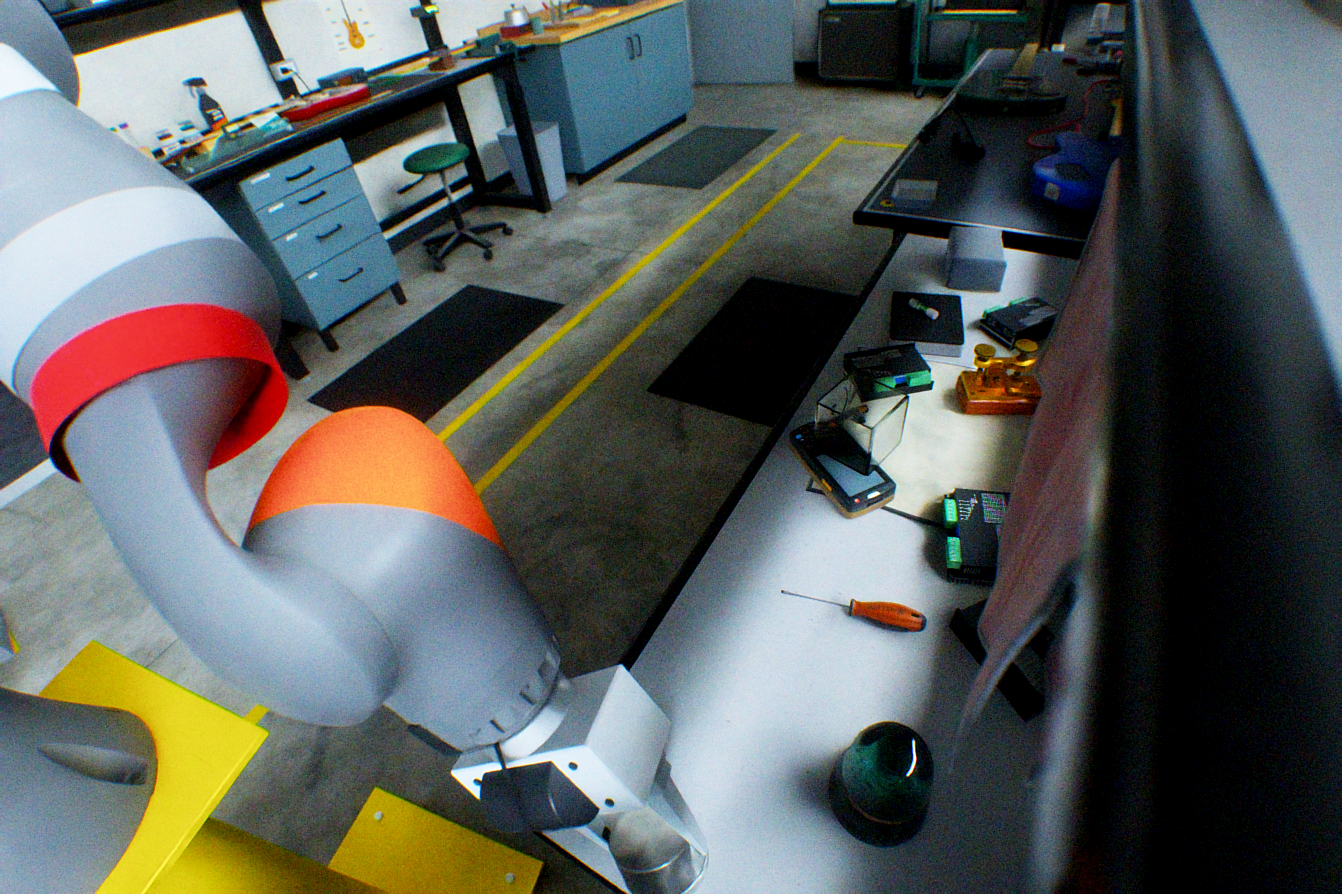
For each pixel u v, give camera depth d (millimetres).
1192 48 169
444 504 317
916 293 981
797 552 677
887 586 631
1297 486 52
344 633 258
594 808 354
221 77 2431
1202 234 88
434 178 3519
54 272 237
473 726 324
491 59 2774
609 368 2328
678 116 4449
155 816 520
